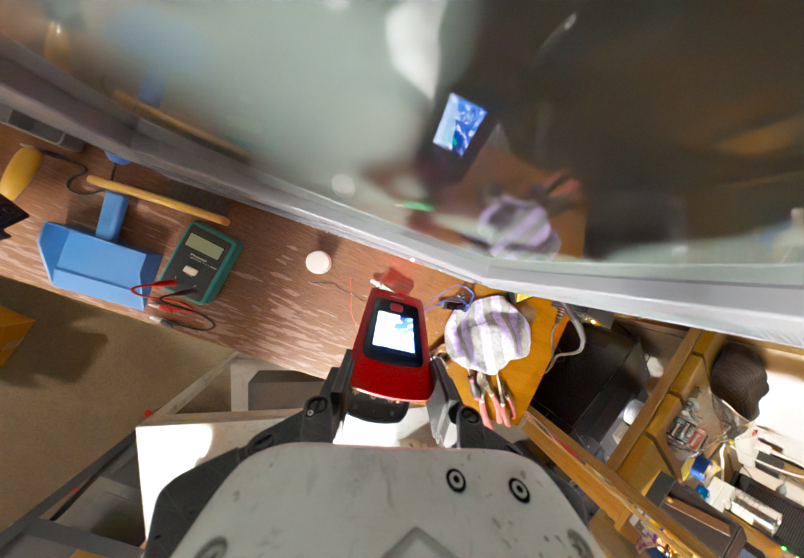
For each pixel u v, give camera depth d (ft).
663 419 1.155
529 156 0.173
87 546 1.638
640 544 3.553
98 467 2.014
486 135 0.166
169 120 0.331
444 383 0.344
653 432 1.148
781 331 0.307
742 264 0.222
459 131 0.171
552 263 0.485
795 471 1.680
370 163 0.277
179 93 0.234
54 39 0.199
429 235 0.615
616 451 1.197
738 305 0.281
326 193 0.496
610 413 1.699
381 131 0.202
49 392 2.571
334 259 1.108
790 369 1.241
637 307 0.467
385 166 0.273
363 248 1.146
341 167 0.316
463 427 0.266
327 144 0.258
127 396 2.857
